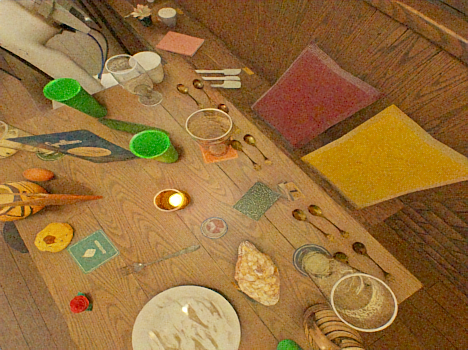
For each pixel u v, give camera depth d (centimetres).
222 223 38.5
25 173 37.0
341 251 37.3
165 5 102.0
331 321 29.5
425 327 94.2
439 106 44.6
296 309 34.5
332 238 37.7
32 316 97.1
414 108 48.9
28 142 27.5
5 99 137.7
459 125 44.0
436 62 40.0
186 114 47.1
